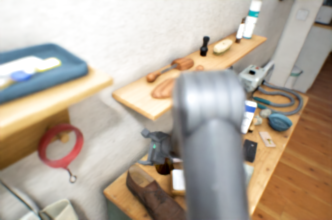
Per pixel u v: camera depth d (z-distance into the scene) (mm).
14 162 522
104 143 792
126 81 745
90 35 562
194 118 310
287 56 2540
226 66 944
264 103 1476
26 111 312
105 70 651
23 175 580
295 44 2444
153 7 699
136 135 942
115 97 707
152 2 686
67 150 665
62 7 478
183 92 315
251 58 1904
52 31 483
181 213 788
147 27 716
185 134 341
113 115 766
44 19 460
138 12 658
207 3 947
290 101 1536
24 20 432
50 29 478
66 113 582
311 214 1712
